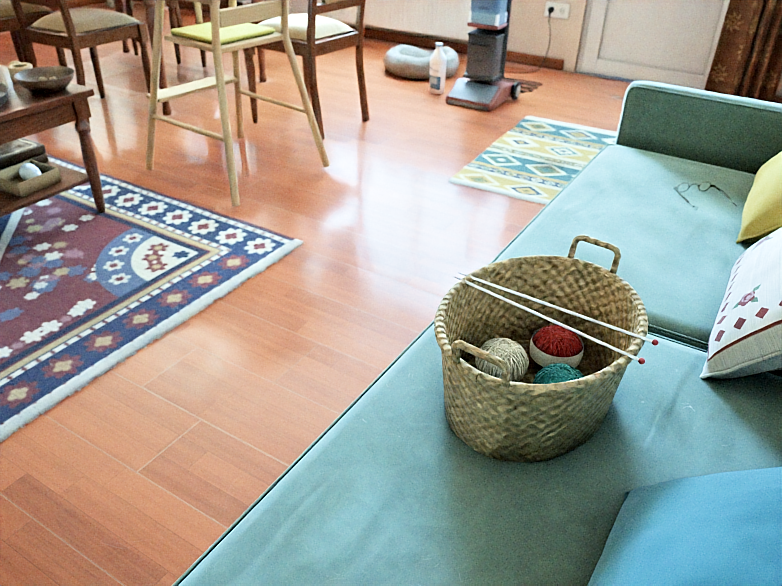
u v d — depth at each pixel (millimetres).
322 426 1540
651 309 1210
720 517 610
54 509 1324
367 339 1823
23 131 2055
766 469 667
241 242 2246
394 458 893
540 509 831
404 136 3169
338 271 2119
